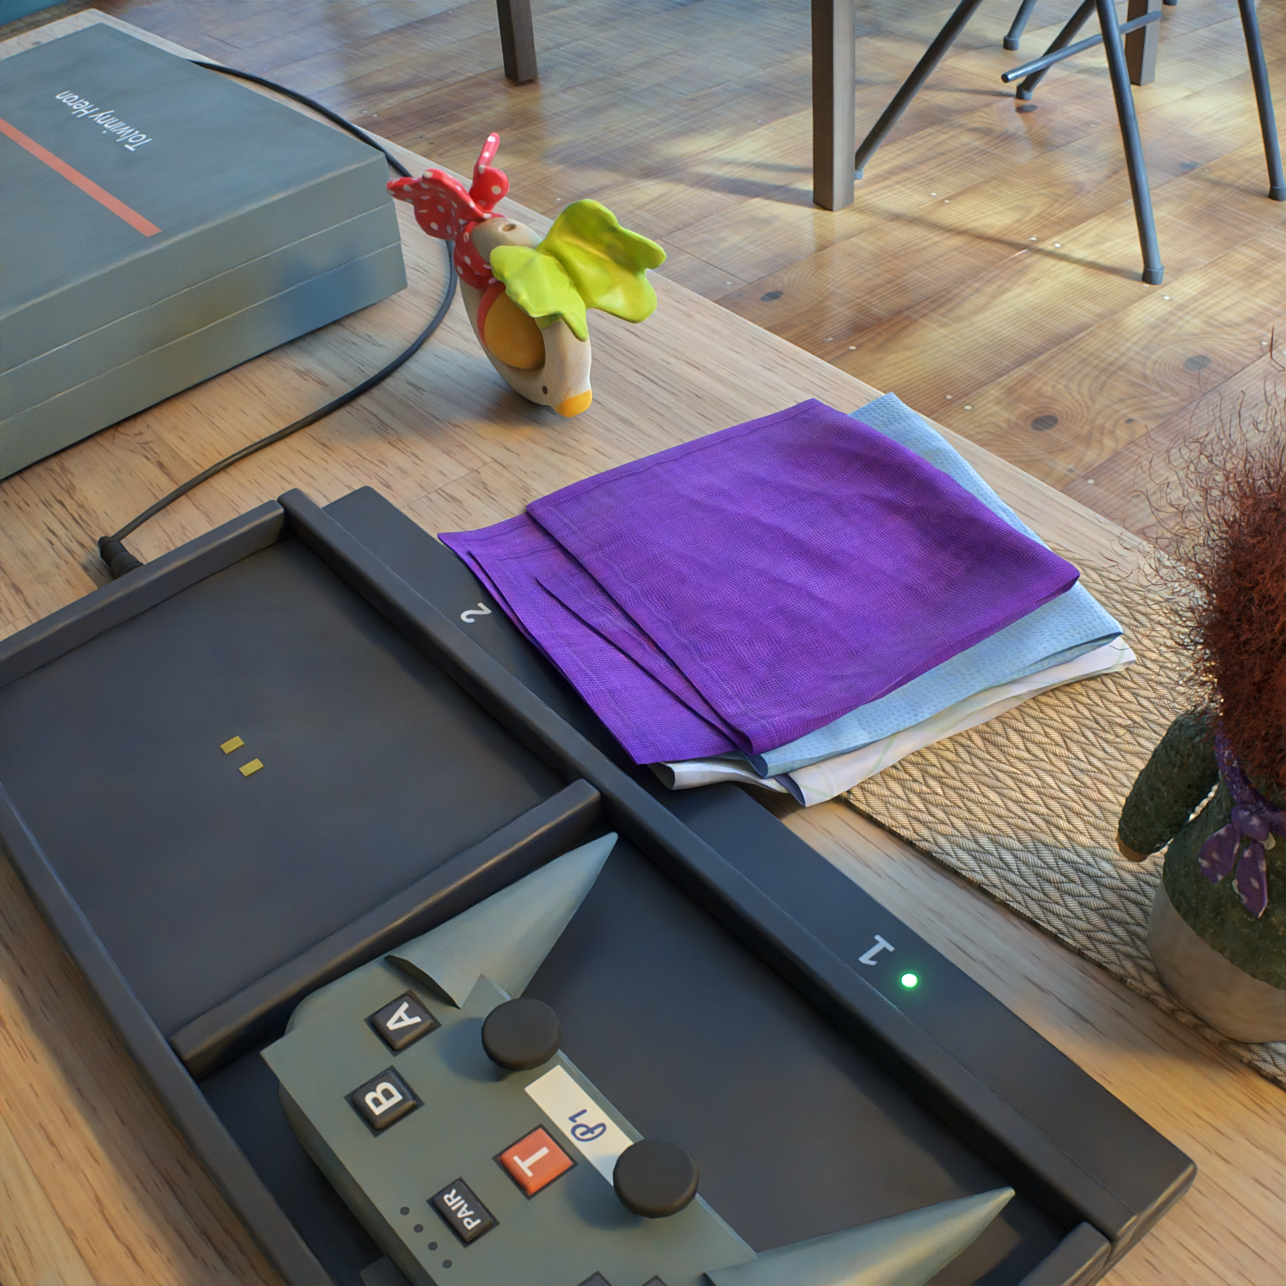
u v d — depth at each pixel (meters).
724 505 0.483
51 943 0.388
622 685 0.415
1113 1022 0.346
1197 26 2.344
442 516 0.510
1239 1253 0.298
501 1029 0.304
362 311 0.620
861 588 0.443
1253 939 0.315
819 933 0.358
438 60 2.377
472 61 2.358
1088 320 1.626
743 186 1.924
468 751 0.412
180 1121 0.319
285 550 0.484
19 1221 0.327
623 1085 0.332
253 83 0.845
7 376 0.521
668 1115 0.326
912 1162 0.312
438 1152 0.295
